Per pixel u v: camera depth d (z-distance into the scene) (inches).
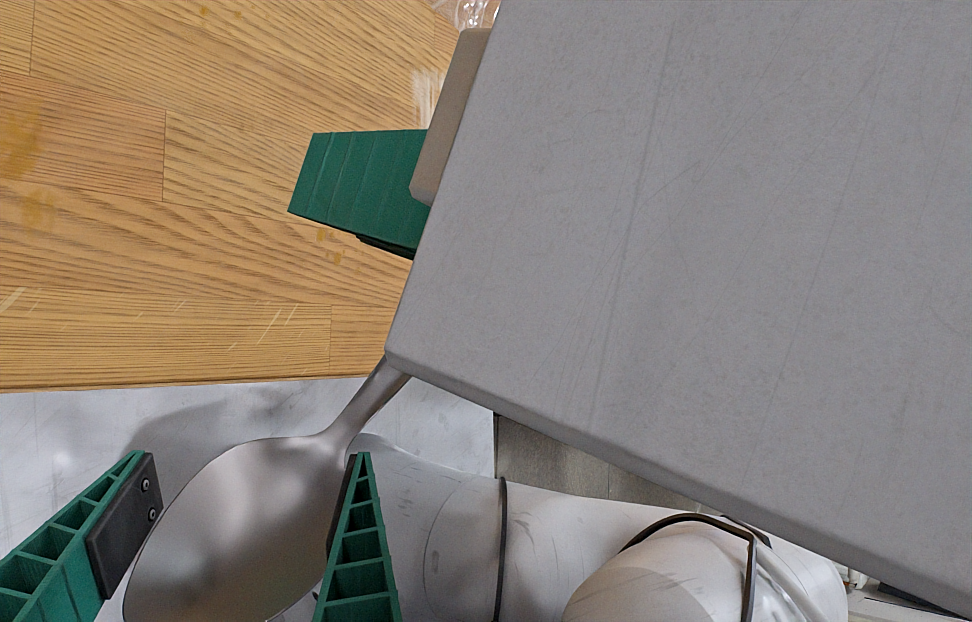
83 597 5.84
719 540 15.64
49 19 11.89
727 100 2.02
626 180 2.15
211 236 14.40
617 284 2.10
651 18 2.21
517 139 2.41
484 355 2.32
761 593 14.00
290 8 15.65
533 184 2.34
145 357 13.46
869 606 108.90
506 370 2.26
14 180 11.61
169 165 13.68
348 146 5.63
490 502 19.70
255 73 15.04
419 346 2.48
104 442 18.39
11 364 11.69
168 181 13.68
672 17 2.17
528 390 2.20
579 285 2.17
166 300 13.73
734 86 2.01
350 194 5.43
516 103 2.44
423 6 18.81
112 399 18.51
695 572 13.65
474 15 20.09
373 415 7.70
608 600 13.46
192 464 20.28
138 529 6.71
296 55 15.82
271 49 15.32
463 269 2.44
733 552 15.05
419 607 20.45
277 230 15.58
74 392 17.77
